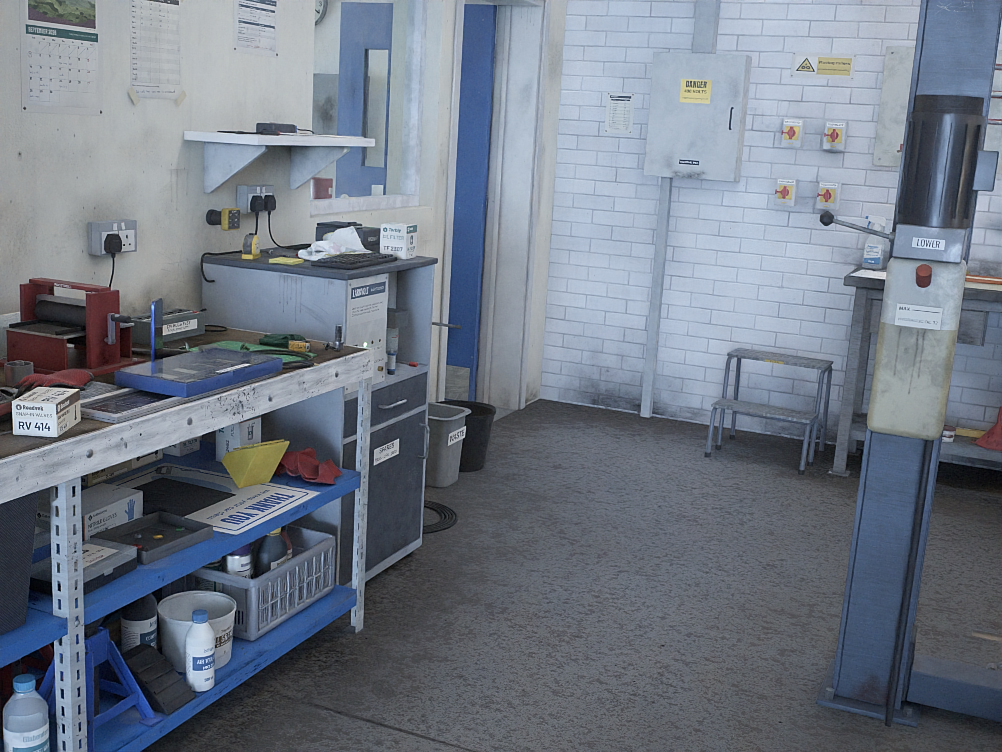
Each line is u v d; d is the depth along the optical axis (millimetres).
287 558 3273
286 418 3436
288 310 3366
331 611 3187
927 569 4113
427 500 4515
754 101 5622
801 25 5472
